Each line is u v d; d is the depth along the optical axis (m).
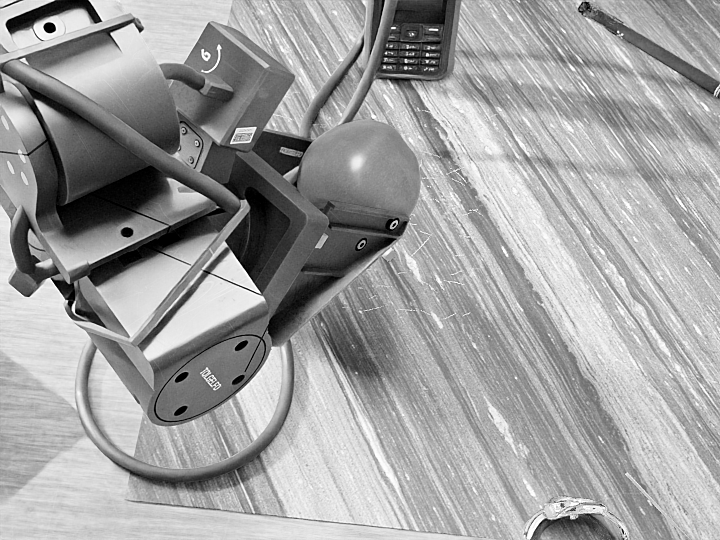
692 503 0.881
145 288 0.622
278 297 0.734
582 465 0.893
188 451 0.887
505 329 0.952
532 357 0.940
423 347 0.941
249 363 0.652
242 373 0.656
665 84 1.093
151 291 0.622
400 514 0.868
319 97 1.058
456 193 1.020
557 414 0.915
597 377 0.933
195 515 0.863
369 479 0.881
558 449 0.900
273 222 0.738
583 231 1.004
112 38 0.593
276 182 0.730
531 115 1.068
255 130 0.691
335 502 0.871
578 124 1.065
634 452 0.901
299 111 1.060
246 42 0.690
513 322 0.956
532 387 0.926
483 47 1.108
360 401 0.914
